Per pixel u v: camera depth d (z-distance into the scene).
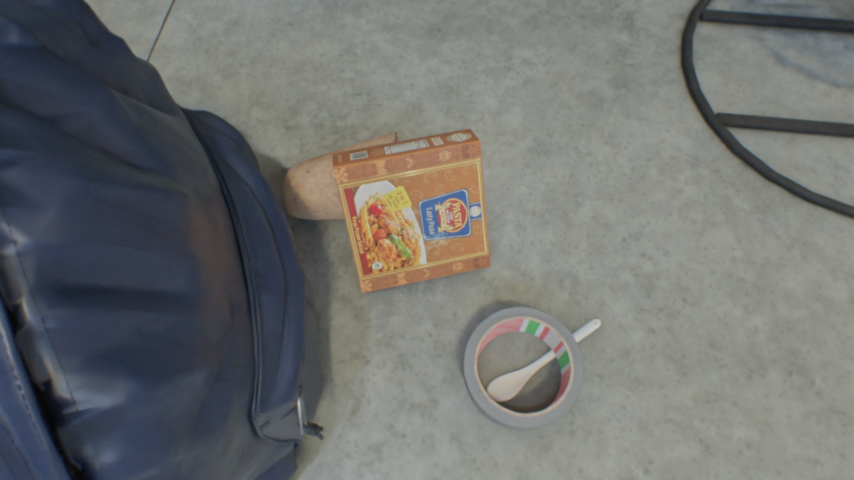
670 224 0.551
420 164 0.444
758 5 0.691
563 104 0.619
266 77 0.636
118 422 0.186
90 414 0.178
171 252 0.220
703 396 0.475
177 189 0.230
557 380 0.481
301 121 0.608
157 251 0.213
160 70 0.640
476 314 0.508
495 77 0.637
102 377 0.179
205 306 0.233
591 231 0.547
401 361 0.488
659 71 0.642
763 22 0.666
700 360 0.489
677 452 0.455
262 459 0.351
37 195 0.173
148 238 0.209
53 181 0.176
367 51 0.655
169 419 0.203
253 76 0.637
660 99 0.623
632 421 0.466
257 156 0.586
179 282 0.225
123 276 0.201
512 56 0.652
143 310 0.200
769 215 0.556
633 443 0.458
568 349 0.436
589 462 0.451
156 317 0.206
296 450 0.455
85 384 0.176
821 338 0.499
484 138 0.598
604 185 0.571
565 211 0.557
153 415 0.195
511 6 0.690
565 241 0.542
